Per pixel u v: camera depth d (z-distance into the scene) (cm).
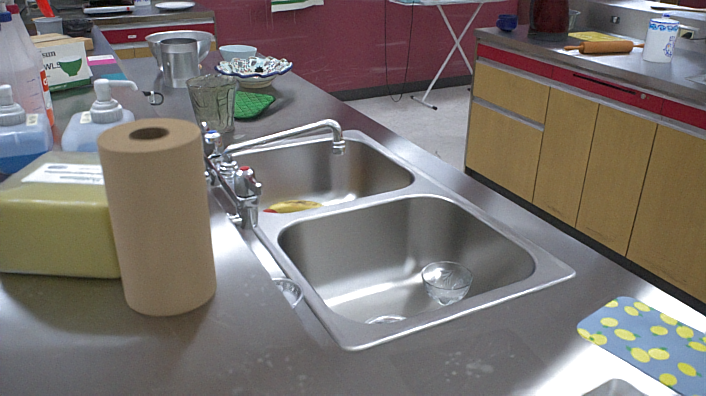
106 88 93.1
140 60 244.0
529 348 84.2
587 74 262.5
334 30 481.4
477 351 83.5
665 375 79.0
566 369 80.3
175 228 62.1
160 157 58.3
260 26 451.6
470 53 554.4
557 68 277.5
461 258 127.7
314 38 476.1
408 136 433.4
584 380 78.4
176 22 364.9
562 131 282.4
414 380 78.2
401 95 485.8
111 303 68.1
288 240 116.7
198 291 67.0
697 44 276.8
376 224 127.5
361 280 129.5
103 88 92.8
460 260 128.2
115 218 62.0
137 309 66.4
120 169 58.5
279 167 157.0
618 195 260.0
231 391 55.9
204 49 229.4
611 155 259.3
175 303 65.6
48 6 206.8
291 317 66.3
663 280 253.3
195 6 386.1
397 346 84.3
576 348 84.3
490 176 337.9
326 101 193.3
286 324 65.2
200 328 64.3
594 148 267.0
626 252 262.2
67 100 140.9
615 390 76.0
